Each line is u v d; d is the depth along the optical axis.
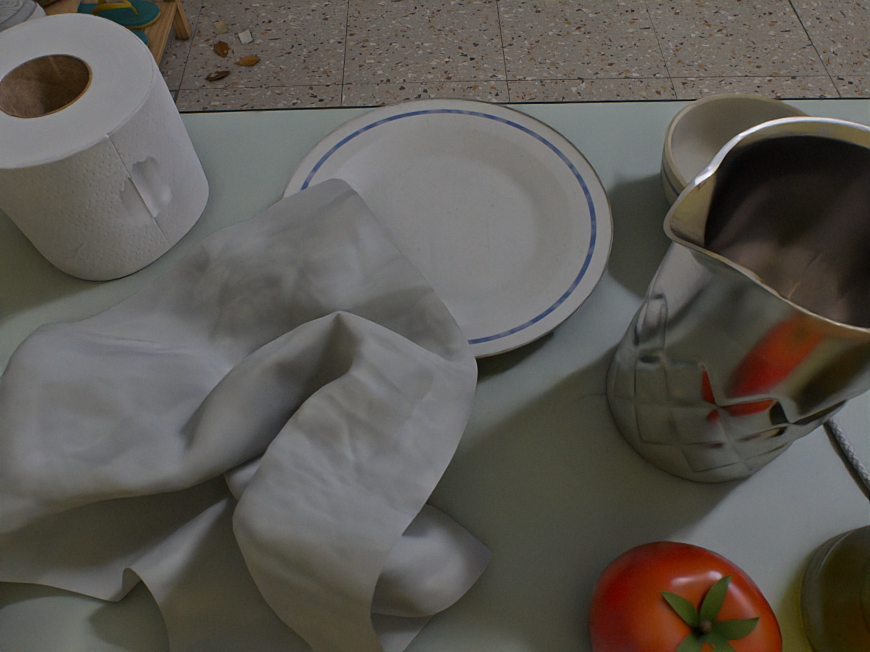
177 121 0.348
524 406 0.324
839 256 0.258
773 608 0.275
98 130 0.299
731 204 0.254
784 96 1.514
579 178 0.377
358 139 0.396
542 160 0.387
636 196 0.393
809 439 0.314
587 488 0.303
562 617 0.275
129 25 1.494
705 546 0.289
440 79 1.553
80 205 0.316
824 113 0.429
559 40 1.624
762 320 0.196
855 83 1.536
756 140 0.223
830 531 0.291
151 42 1.475
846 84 1.534
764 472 0.306
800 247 0.270
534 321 0.328
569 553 0.288
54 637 0.273
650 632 0.221
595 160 0.408
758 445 0.256
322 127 0.426
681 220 0.209
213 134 0.424
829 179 0.239
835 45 1.609
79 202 0.314
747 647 0.219
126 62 0.324
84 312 0.355
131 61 0.324
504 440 0.316
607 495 0.301
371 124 0.401
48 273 0.369
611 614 0.235
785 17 1.668
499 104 0.405
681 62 1.578
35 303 0.359
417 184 0.390
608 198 0.392
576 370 0.334
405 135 0.401
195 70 1.583
